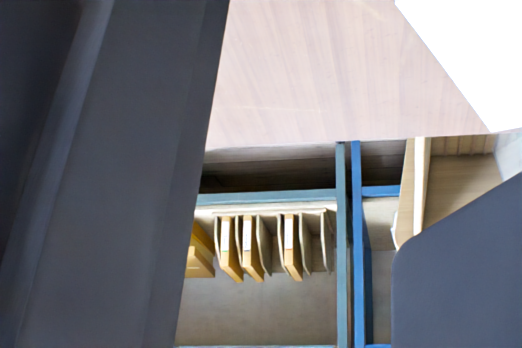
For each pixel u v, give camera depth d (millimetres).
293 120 426
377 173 3133
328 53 354
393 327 83
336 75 374
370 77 375
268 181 3251
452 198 1370
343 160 2762
